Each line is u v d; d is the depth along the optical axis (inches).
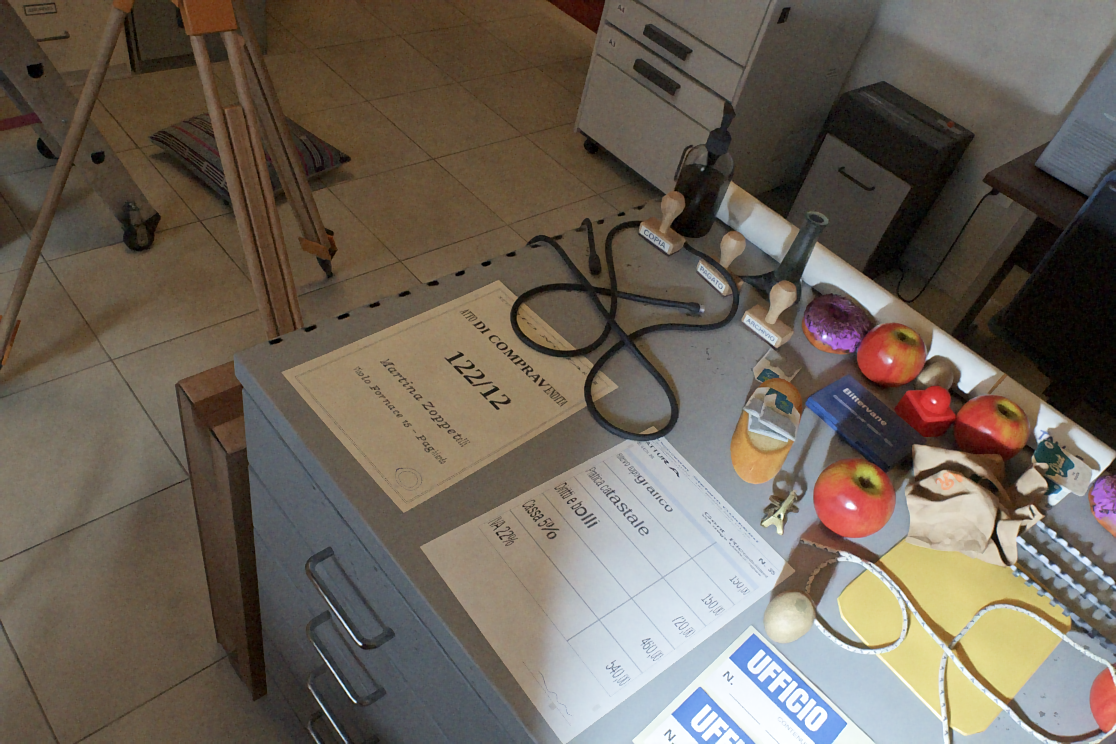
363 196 101.44
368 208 99.99
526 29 144.60
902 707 29.09
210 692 57.87
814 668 29.45
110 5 101.41
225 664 59.41
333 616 37.04
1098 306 68.99
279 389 33.21
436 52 131.69
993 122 101.54
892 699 29.22
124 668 57.78
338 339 35.79
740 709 27.71
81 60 103.22
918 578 33.09
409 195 103.54
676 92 102.19
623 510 32.57
